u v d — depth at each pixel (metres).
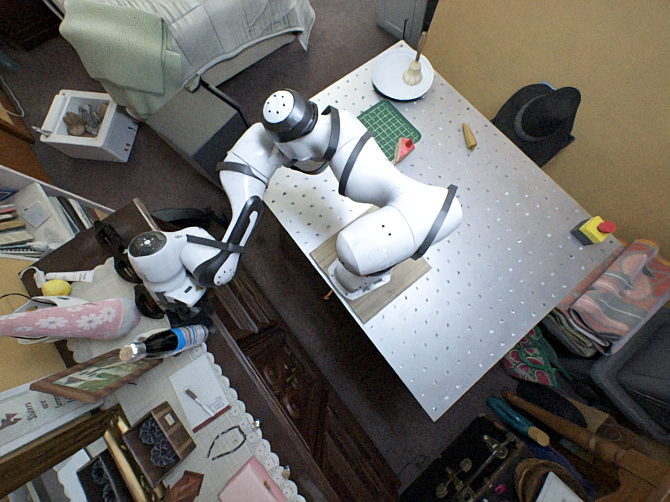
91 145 1.549
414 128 0.881
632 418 1.077
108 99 1.623
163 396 0.701
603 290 1.001
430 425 1.375
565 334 1.129
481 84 1.246
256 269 1.569
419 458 1.339
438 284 0.758
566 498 0.930
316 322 1.497
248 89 1.882
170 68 1.315
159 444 0.636
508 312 0.740
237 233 0.522
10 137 1.625
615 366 1.117
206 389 0.700
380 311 0.739
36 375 0.666
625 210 1.094
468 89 1.316
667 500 0.672
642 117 0.877
